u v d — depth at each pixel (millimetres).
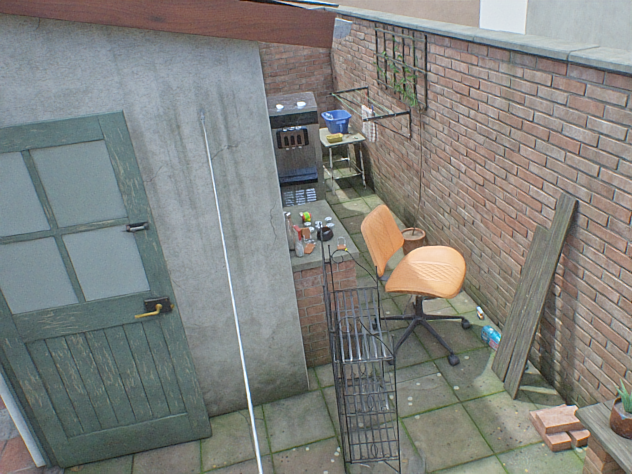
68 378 2837
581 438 2840
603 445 2358
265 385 3335
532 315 2992
